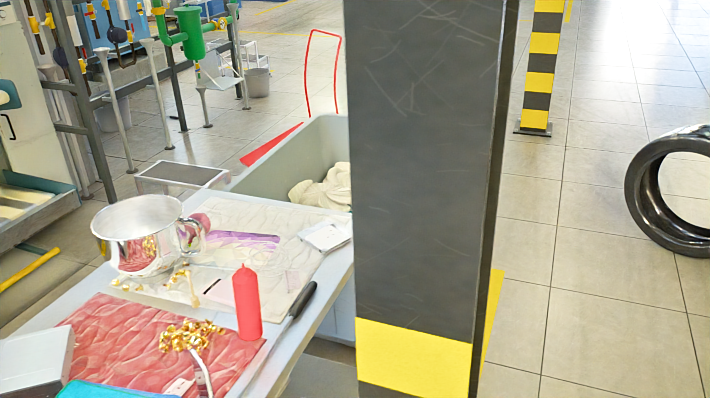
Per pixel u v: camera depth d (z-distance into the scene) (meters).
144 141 4.518
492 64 0.654
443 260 0.814
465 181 0.740
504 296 2.651
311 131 2.593
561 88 5.377
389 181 0.783
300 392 1.900
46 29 3.347
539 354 2.314
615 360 2.272
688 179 3.641
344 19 0.694
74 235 3.265
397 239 0.826
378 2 0.669
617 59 6.214
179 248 1.392
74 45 3.062
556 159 3.973
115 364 1.178
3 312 2.664
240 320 1.203
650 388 2.140
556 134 4.376
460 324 0.859
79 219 3.430
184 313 1.319
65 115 3.571
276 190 2.328
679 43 6.751
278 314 1.301
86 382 1.132
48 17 3.057
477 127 0.698
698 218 3.213
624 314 2.513
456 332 0.870
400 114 0.728
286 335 1.242
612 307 2.558
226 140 4.482
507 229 3.174
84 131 3.232
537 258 2.915
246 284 1.158
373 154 0.772
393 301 0.887
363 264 0.873
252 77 5.281
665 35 7.131
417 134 0.733
